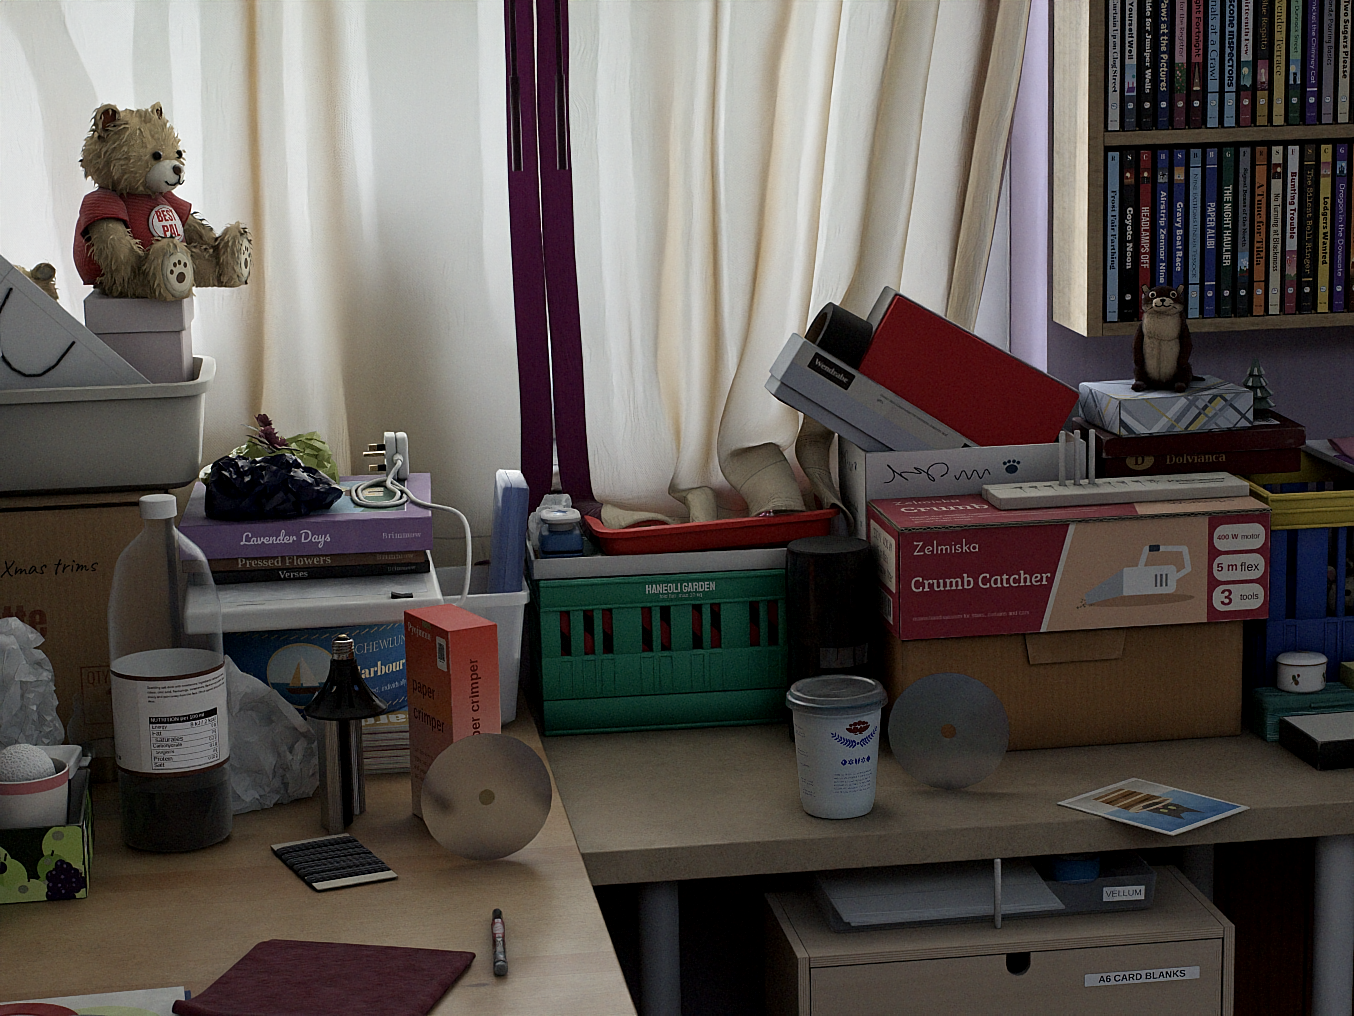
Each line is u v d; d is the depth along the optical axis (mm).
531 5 3050
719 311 3168
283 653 2841
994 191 3114
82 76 2995
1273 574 2982
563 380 3127
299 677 2847
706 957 3390
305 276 3015
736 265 3169
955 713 2810
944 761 2821
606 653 3042
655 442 3164
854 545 2964
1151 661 2956
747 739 3018
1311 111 3141
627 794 2835
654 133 3090
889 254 3098
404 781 2834
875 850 2701
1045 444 3028
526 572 3266
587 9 3048
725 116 3139
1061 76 3203
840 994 2651
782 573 3038
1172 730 2975
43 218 2976
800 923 2726
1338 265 3182
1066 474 3037
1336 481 3213
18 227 2968
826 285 3206
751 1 3110
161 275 2813
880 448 3011
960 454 3016
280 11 2957
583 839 2697
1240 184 3146
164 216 2890
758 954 3399
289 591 2802
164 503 2593
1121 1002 2693
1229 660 2970
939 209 3199
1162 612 2926
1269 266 3172
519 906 2462
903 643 2909
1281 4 3112
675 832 2712
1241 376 3342
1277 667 2976
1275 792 2794
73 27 2982
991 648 2925
